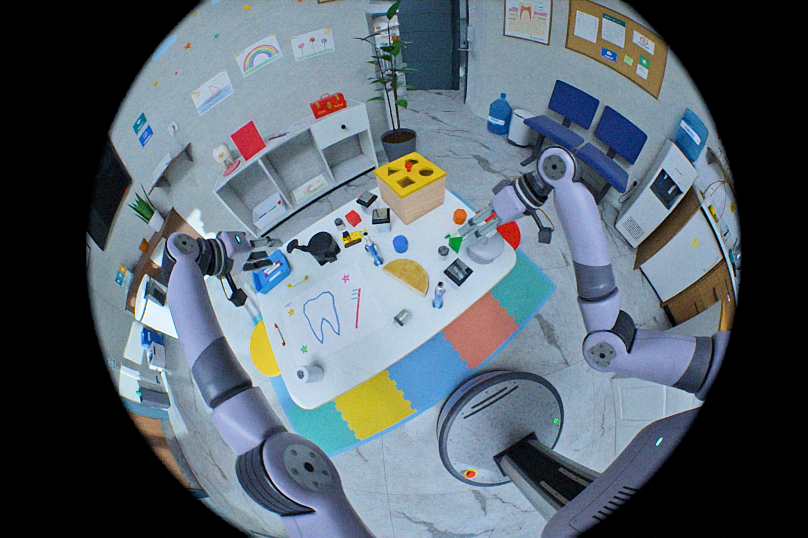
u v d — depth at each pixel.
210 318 0.136
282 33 0.515
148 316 0.370
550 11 0.458
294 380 0.403
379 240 0.614
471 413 0.520
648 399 0.261
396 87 1.007
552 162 0.218
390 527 0.289
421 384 0.795
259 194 1.294
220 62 0.379
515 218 0.322
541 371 0.754
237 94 0.656
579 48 0.596
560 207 0.235
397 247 0.554
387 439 0.655
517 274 1.038
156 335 0.747
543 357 0.790
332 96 0.988
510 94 1.587
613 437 0.364
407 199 0.544
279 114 0.987
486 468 0.384
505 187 0.297
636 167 0.852
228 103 0.652
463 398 0.558
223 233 0.228
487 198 1.358
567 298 0.930
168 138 0.413
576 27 0.430
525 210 0.293
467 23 1.316
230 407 0.086
